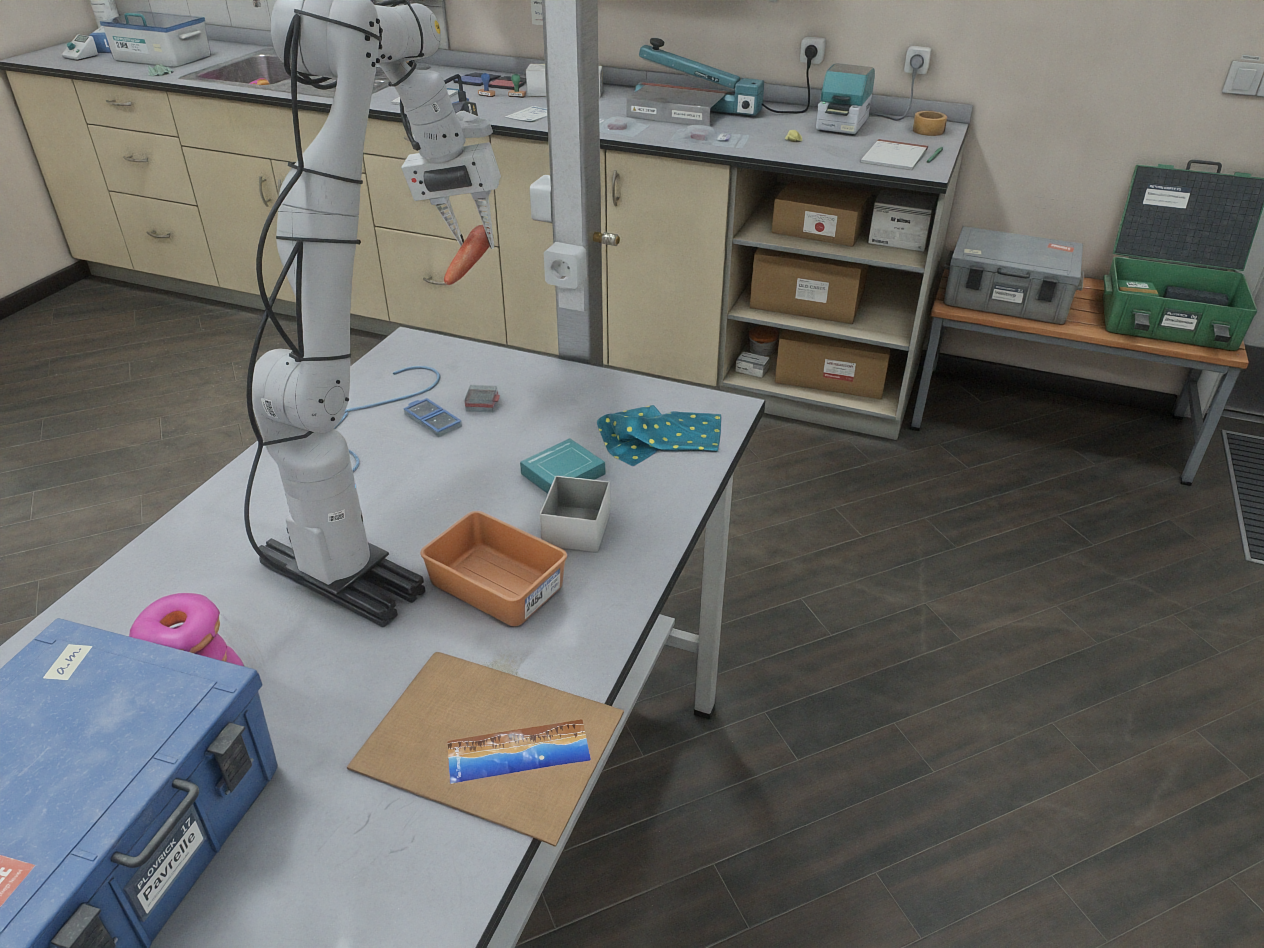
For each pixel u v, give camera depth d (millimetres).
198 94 3378
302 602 1372
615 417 1713
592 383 1864
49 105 3685
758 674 2390
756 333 3439
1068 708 2310
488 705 1218
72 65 3588
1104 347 2892
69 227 4021
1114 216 3094
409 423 1746
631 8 3280
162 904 975
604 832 2033
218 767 1021
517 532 1409
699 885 1938
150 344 3722
